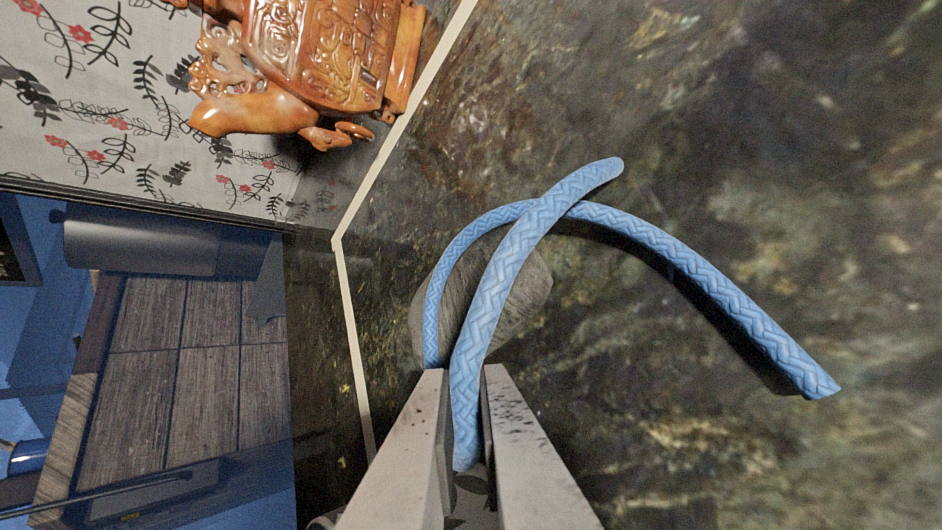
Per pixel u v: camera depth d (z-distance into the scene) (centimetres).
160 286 102.1
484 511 16.4
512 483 5.8
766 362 10.7
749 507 10.7
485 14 23.9
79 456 72.7
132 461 77.0
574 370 15.8
